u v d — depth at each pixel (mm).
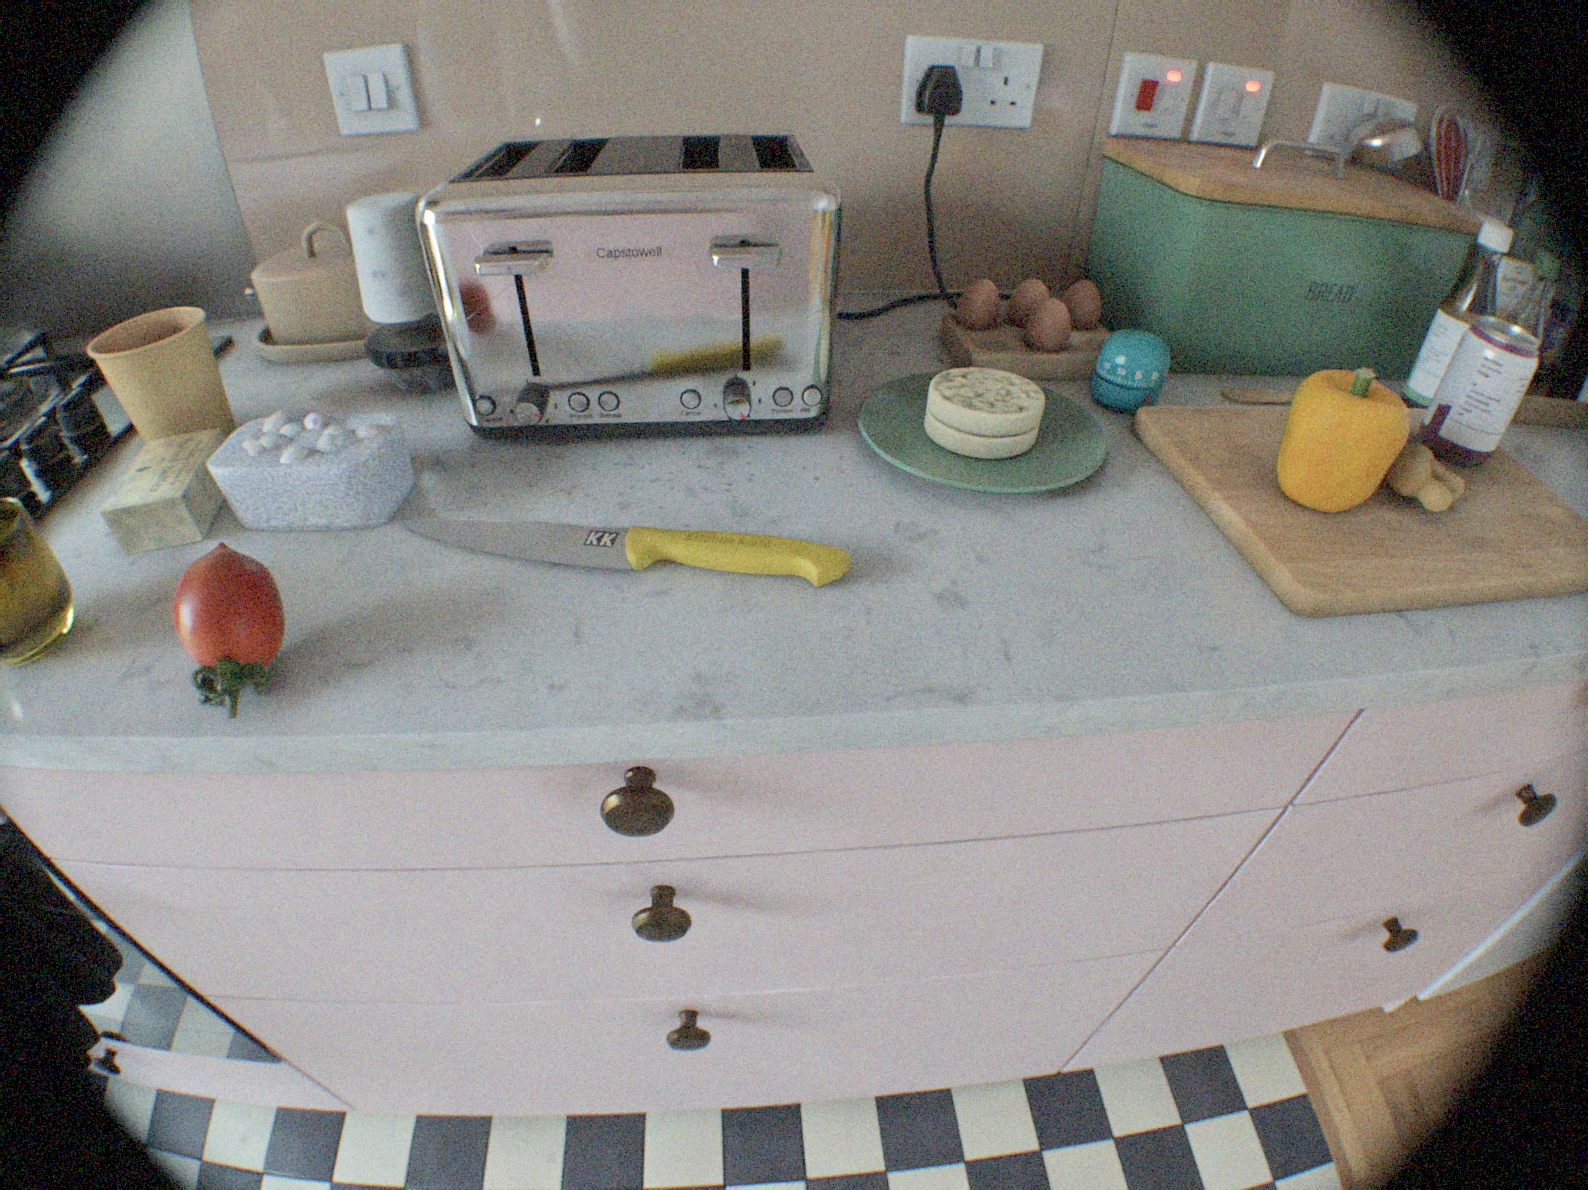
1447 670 412
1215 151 745
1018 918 613
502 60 694
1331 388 463
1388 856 627
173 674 397
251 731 368
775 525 515
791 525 515
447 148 742
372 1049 731
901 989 694
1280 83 746
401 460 524
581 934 571
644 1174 915
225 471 470
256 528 503
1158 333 705
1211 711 412
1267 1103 963
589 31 686
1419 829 600
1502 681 428
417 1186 881
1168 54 728
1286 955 763
